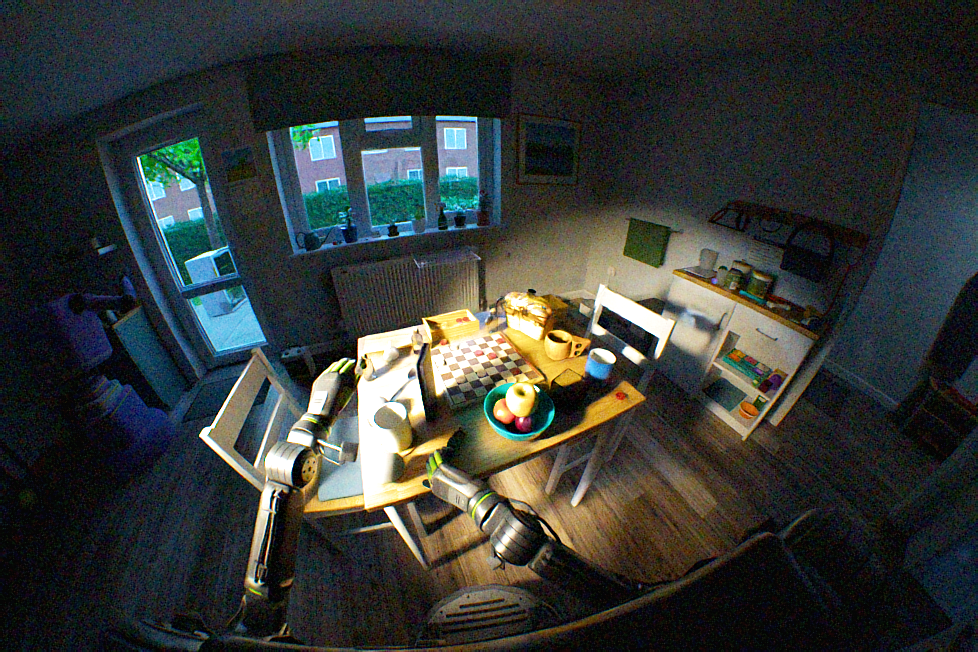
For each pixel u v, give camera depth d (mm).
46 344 634
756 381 1148
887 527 486
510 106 1730
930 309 691
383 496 498
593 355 763
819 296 946
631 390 728
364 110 1455
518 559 301
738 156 1181
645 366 968
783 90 787
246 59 1057
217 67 1008
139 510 880
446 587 834
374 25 1066
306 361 1866
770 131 950
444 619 591
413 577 864
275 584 260
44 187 715
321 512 730
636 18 913
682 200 1656
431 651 68
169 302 1640
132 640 53
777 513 826
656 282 2074
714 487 1036
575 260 2772
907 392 890
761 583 62
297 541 323
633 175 1997
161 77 843
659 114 1575
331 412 431
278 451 340
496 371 822
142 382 1363
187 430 1417
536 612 592
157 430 1226
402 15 1009
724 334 1296
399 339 991
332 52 1235
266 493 311
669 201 1760
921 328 774
